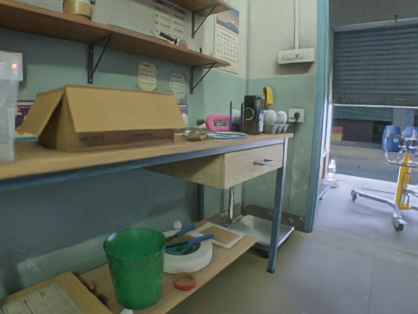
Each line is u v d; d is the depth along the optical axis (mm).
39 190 863
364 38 3289
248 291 1156
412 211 2159
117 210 1162
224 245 1268
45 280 898
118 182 1152
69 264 980
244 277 1272
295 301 1071
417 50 2884
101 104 460
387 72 3166
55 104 414
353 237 1694
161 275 840
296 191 1823
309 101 1689
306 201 1781
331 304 1034
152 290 804
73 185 974
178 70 1377
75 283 821
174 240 1270
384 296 1055
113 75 1062
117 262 744
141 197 1274
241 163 861
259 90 1927
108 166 465
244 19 1868
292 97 1765
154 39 954
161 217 1405
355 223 1941
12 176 313
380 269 1278
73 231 988
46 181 373
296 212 1837
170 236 1254
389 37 3079
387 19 2863
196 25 1444
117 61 1067
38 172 343
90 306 717
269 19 1793
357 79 3443
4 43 708
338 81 3625
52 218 911
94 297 761
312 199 1750
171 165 935
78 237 1008
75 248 1000
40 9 611
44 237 889
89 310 699
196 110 1542
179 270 1024
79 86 436
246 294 1134
